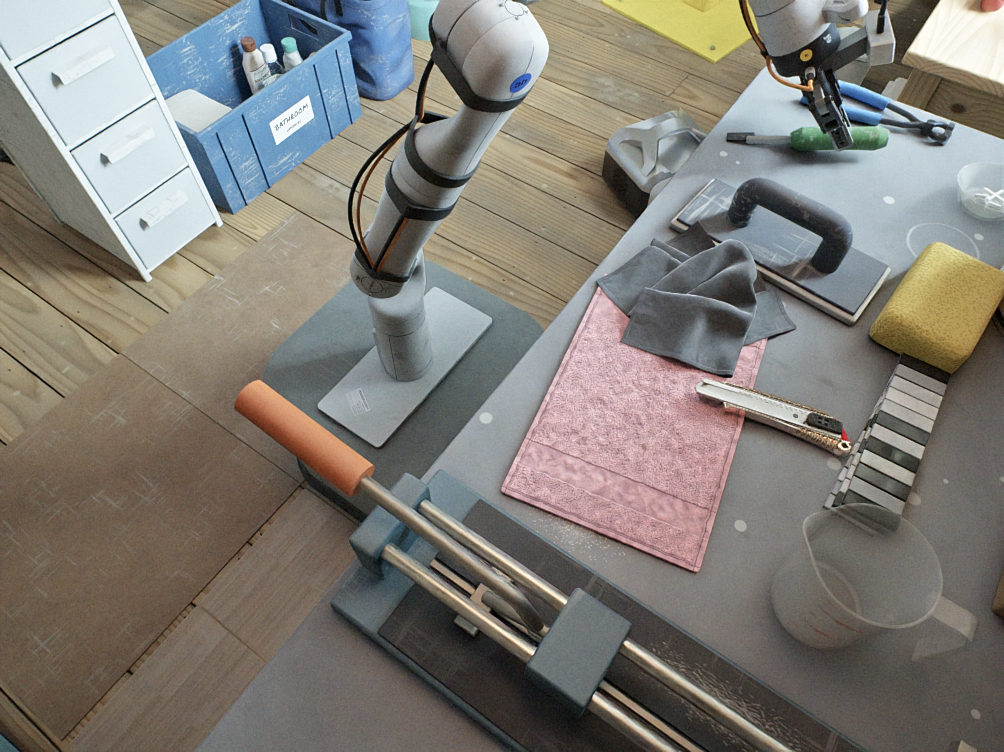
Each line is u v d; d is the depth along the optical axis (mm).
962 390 708
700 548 611
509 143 2098
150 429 1551
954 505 640
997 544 620
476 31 647
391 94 2194
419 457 1187
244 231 1891
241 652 1295
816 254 766
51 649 1296
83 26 1353
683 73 2298
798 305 768
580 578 574
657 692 527
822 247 752
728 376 707
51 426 1554
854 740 534
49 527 1425
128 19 2449
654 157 1750
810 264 778
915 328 693
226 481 1484
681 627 579
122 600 1346
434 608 560
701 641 552
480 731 535
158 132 1596
